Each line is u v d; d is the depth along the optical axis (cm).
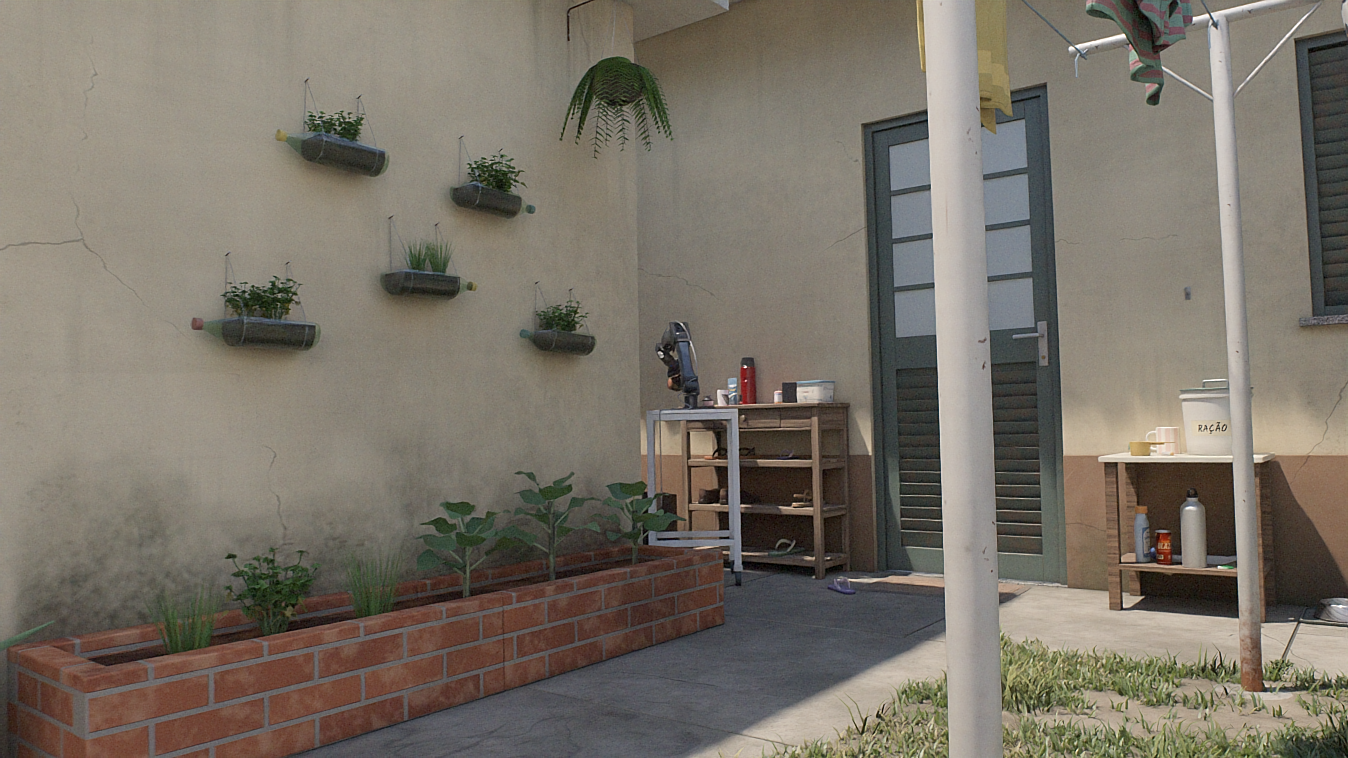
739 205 497.5
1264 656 270.6
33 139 209.4
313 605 251.6
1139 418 376.3
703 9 385.4
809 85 473.5
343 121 264.0
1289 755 186.7
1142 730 210.1
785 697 244.6
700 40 516.1
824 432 463.2
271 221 254.5
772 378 482.3
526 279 328.6
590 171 357.3
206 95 241.6
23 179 207.5
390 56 287.6
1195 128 366.3
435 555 262.9
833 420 443.7
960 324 85.5
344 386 270.1
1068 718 220.4
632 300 373.3
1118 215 383.1
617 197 369.0
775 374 481.3
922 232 441.5
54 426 210.4
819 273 467.3
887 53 447.9
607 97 330.9
